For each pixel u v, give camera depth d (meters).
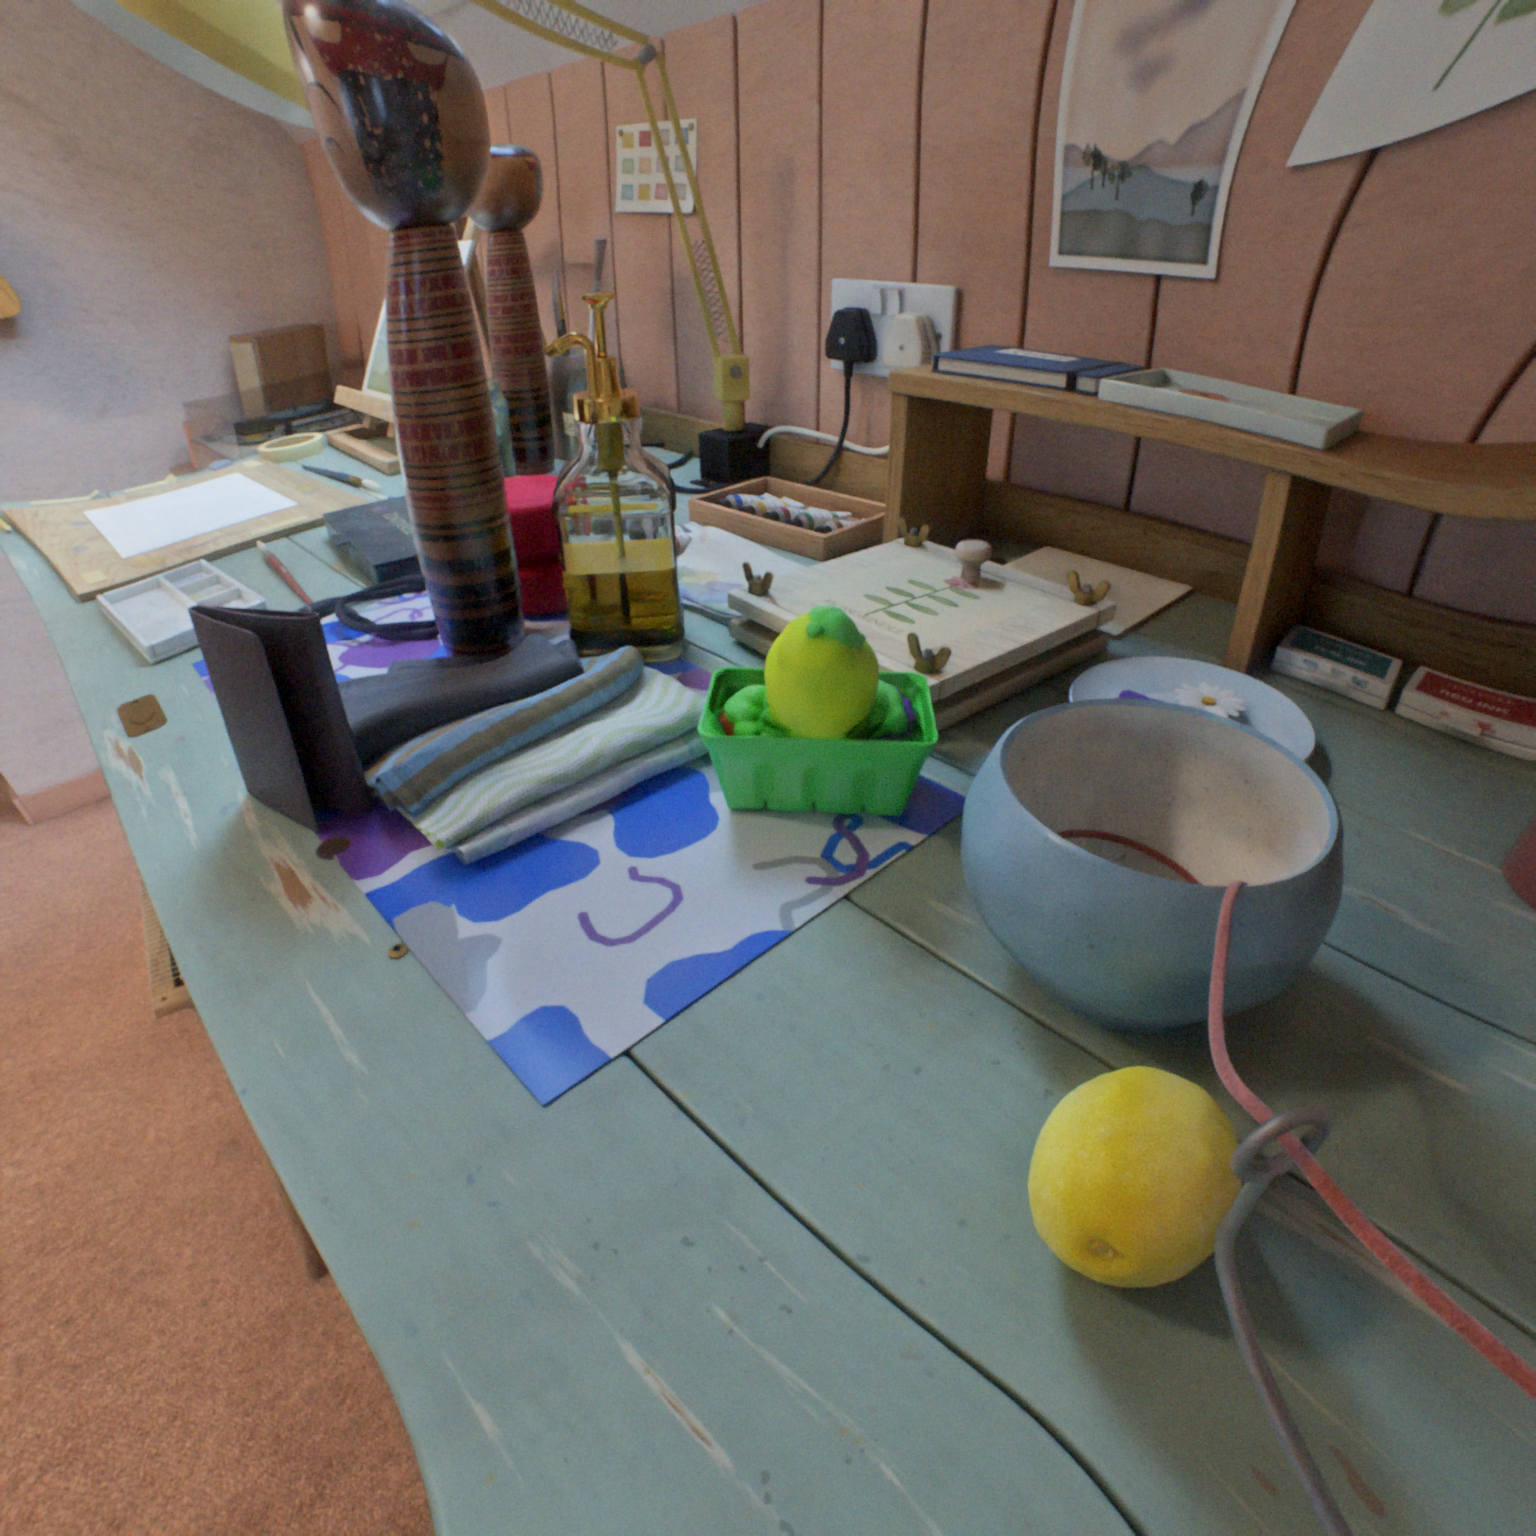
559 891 0.387
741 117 0.846
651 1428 0.205
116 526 0.894
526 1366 0.218
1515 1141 0.271
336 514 0.816
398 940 0.362
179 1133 1.121
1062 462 0.760
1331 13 0.522
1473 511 0.419
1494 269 0.503
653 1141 0.283
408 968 0.349
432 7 1.035
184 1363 0.897
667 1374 0.218
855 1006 0.331
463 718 0.480
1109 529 0.725
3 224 1.467
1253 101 0.544
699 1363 0.221
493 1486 0.195
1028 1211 0.259
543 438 0.995
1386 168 0.517
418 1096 0.296
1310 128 0.529
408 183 0.414
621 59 0.733
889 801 0.424
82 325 1.530
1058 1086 0.298
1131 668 0.545
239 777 0.469
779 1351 0.224
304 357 1.646
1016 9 0.623
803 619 0.371
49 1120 1.145
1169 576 0.703
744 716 0.415
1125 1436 0.202
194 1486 0.829
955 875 0.395
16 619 1.612
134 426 1.622
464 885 0.391
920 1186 0.268
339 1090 0.297
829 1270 0.245
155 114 1.524
